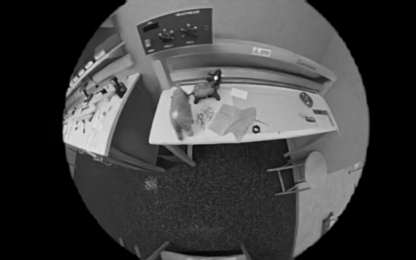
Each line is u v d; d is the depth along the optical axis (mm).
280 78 543
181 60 671
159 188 1033
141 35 240
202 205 969
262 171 1152
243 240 715
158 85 848
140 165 729
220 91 570
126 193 923
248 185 1079
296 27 365
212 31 288
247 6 323
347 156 350
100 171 987
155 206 909
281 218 817
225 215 909
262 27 443
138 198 924
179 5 302
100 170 996
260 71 519
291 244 530
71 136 350
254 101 539
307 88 646
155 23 216
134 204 867
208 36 306
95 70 453
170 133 449
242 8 341
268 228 770
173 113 322
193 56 654
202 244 693
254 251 594
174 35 283
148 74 722
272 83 627
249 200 989
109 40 259
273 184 1063
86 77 441
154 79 781
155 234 692
